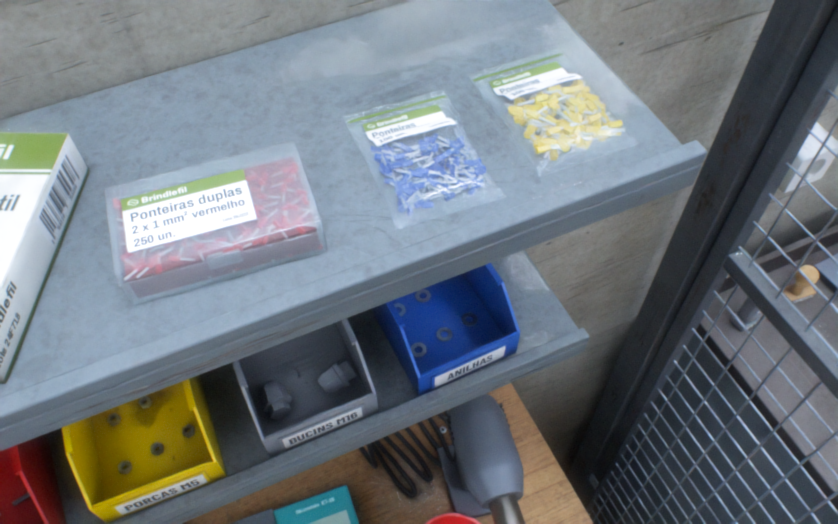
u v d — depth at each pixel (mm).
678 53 758
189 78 516
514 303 744
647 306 1114
